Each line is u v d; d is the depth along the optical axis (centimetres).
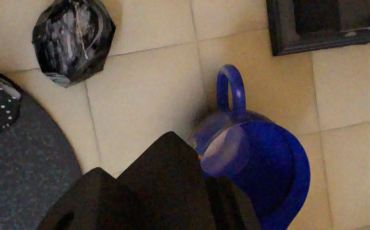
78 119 49.4
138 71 49.6
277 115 52.4
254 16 50.6
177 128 51.0
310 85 52.5
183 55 50.1
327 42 50.2
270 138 49.2
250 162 51.9
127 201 6.7
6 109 47.0
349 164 54.4
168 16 49.4
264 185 49.2
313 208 54.5
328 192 54.5
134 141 50.5
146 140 50.7
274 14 49.4
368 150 54.5
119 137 50.2
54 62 45.1
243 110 41.6
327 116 53.3
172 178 6.7
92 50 45.2
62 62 45.0
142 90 50.0
